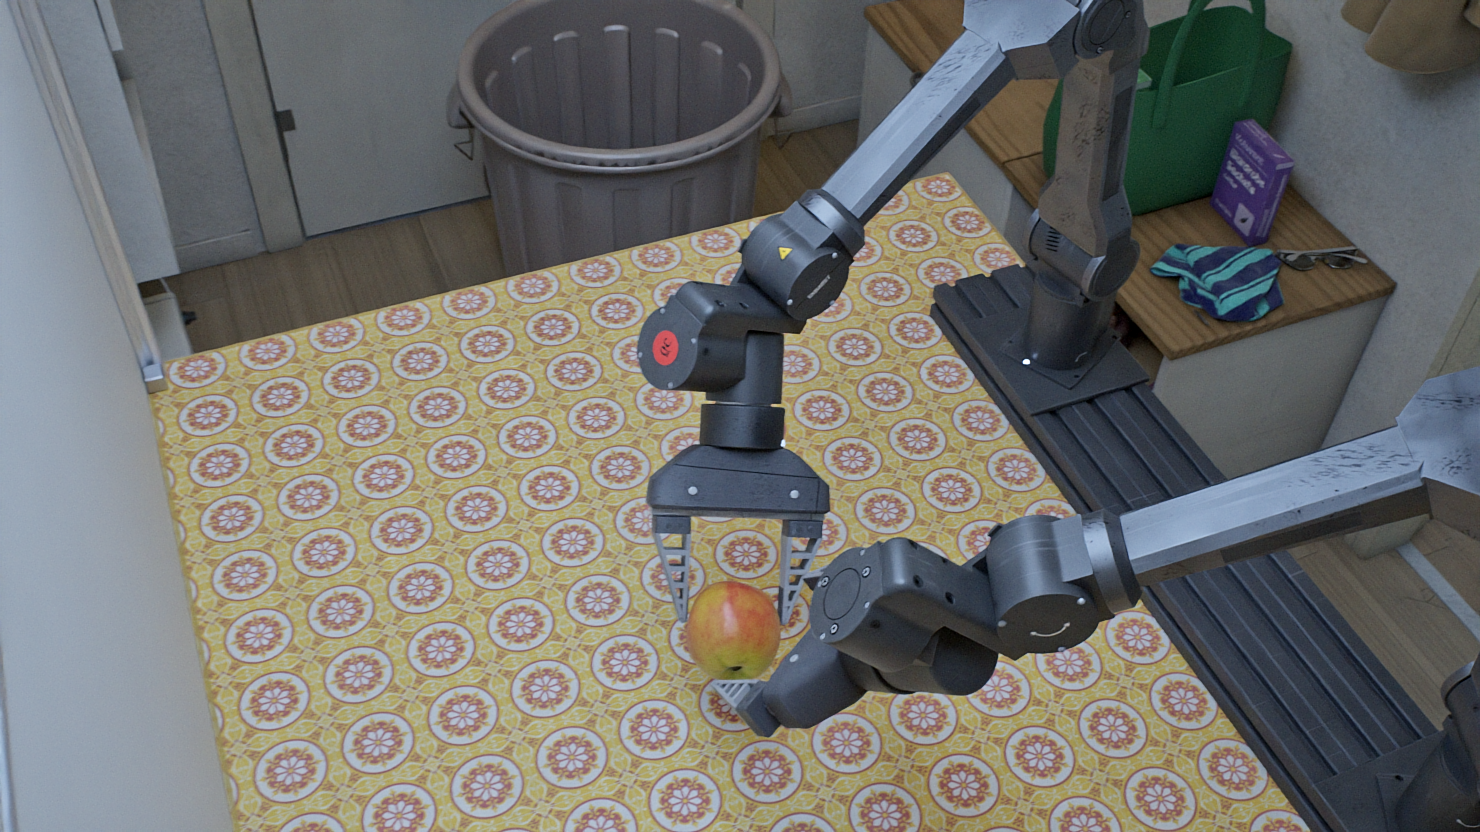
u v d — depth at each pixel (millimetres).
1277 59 2105
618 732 1118
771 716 931
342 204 2814
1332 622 1159
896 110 1023
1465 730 941
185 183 2648
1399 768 1061
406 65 2666
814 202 1011
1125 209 1212
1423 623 2274
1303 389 2240
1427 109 1994
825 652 903
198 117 2571
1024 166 2300
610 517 1266
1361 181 2148
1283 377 2192
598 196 2071
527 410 1352
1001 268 1450
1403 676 2204
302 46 2559
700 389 1017
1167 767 1110
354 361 1390
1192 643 1171
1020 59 1009
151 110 2526
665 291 1472
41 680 561
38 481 673
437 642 1170
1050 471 1306
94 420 929
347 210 2828
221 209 2715
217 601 1192
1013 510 1285
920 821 1073
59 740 562
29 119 1023
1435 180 2014
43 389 761
